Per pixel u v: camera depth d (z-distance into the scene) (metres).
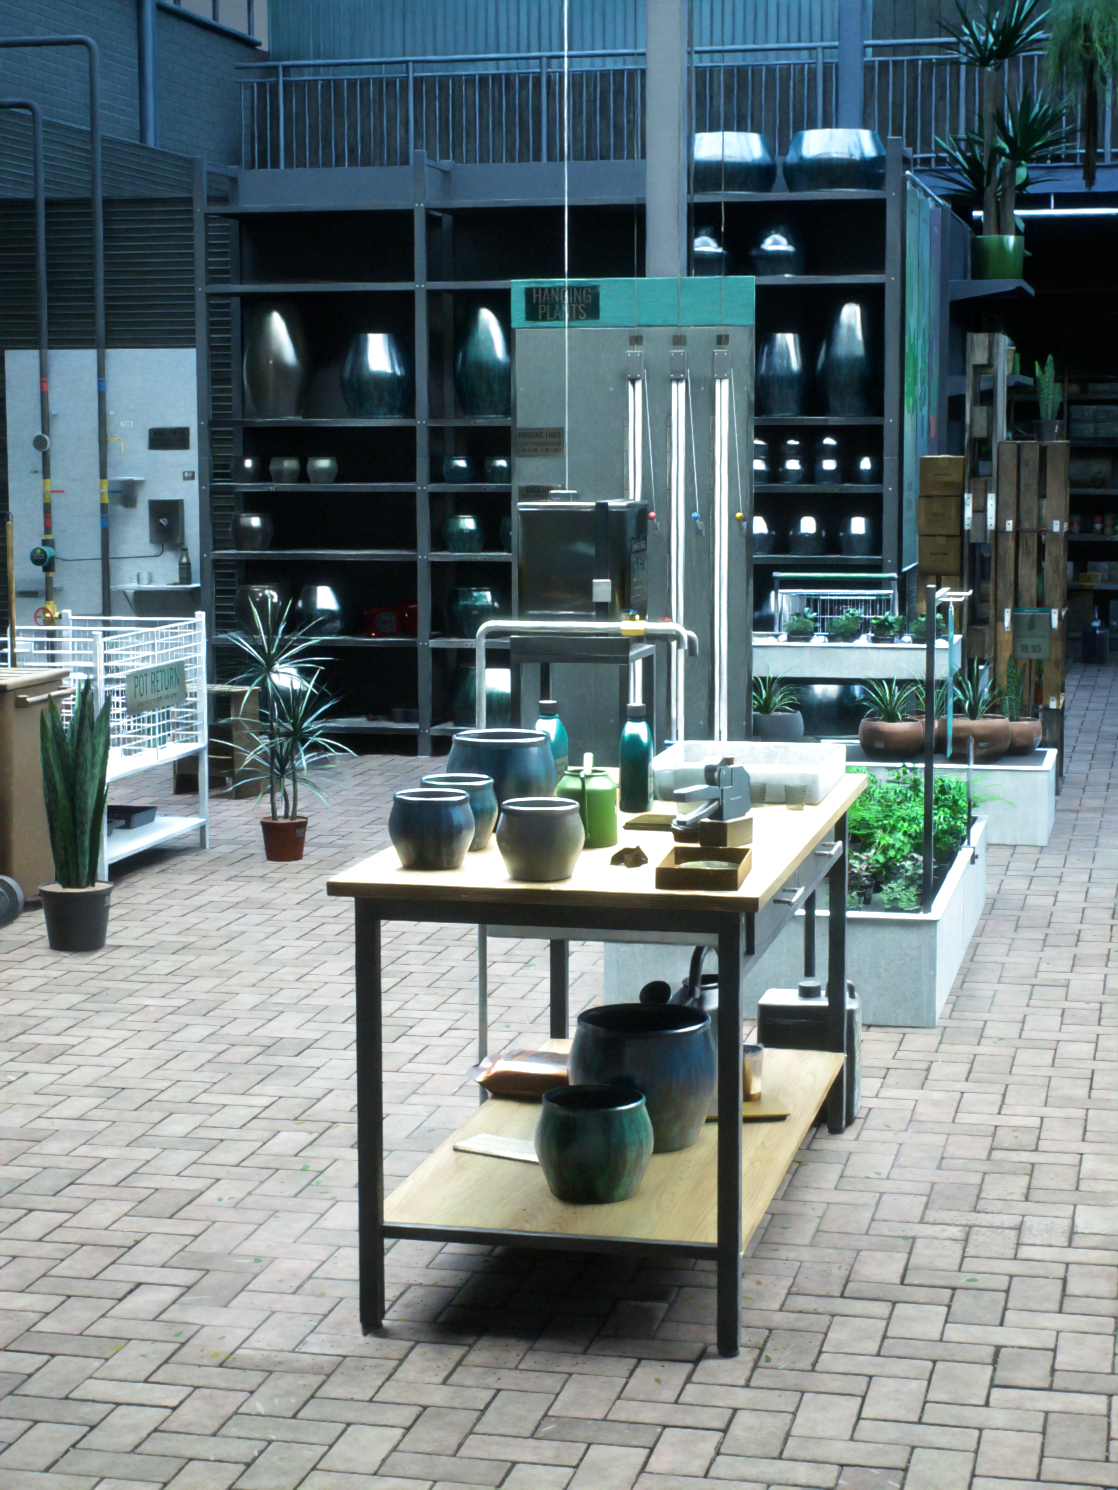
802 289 13.577
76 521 14.641
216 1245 5.562
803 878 5.648
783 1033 6.489
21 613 14.776
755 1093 5.859
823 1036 6.468
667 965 7.678
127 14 16.676
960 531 12.211
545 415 10.512
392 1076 7.002
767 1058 6.330
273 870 10.259
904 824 8.342
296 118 18.267
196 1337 5.003
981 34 17.815
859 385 13.138
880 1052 7.249
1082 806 11.882
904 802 8.811
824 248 13.528
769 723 11.033
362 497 14.226
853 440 13.604
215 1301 5.209
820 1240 5.584
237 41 18.614
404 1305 5.179
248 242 14.209
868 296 13.165
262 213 13.694
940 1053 7.235
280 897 9.659
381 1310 5.043
